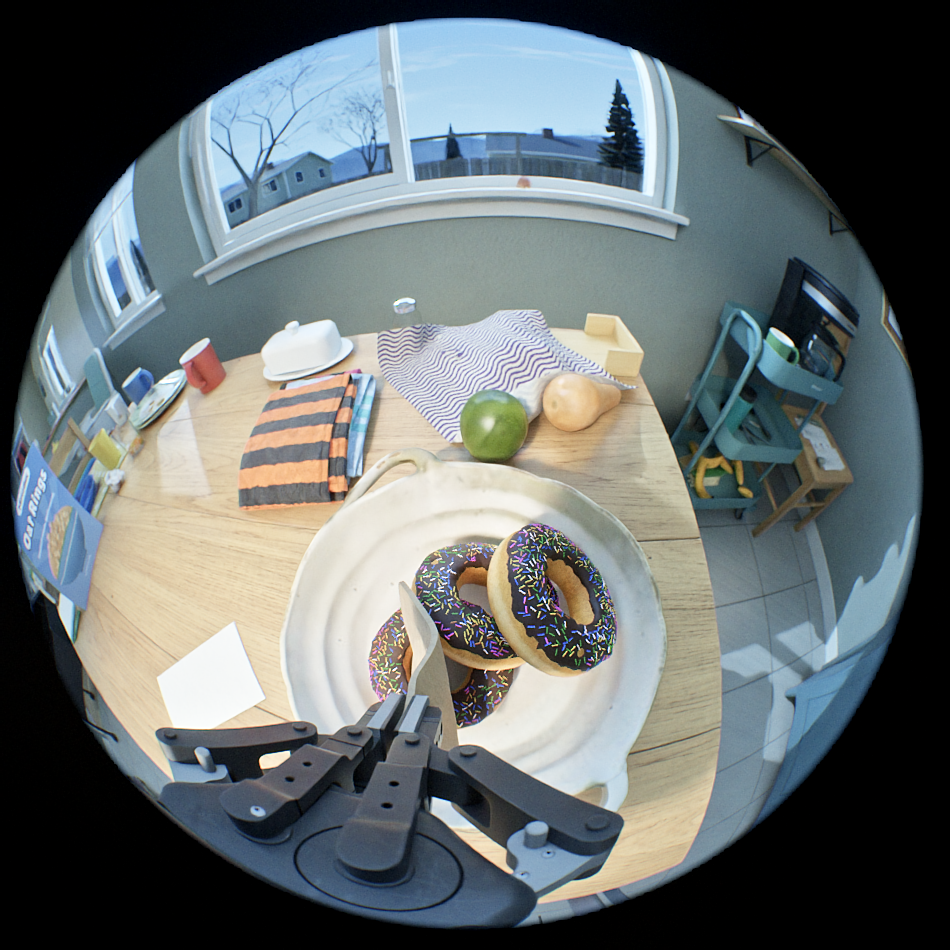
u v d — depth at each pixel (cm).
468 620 17.1
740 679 64.7
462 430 31.3
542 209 59.8
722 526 101.7
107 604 23.0
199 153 30.1
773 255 47.1
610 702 16.2
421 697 11.2
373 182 60.2
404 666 19.3
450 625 16.7
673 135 31.8
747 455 68.8
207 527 31.5
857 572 47.4
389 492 24.5
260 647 23.1
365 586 23.8
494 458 31.1
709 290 67.5
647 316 81.1
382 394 42.8
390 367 46.0
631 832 10.3
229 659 21.8
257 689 20.3
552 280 77.6
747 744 46.6
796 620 69.2
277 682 21.1
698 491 94.7
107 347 82.8
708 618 21.7
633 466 32.6
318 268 76.3
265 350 44.1
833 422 71.0
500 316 45.5
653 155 43.0
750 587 84.2
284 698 20.2
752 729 49.9
